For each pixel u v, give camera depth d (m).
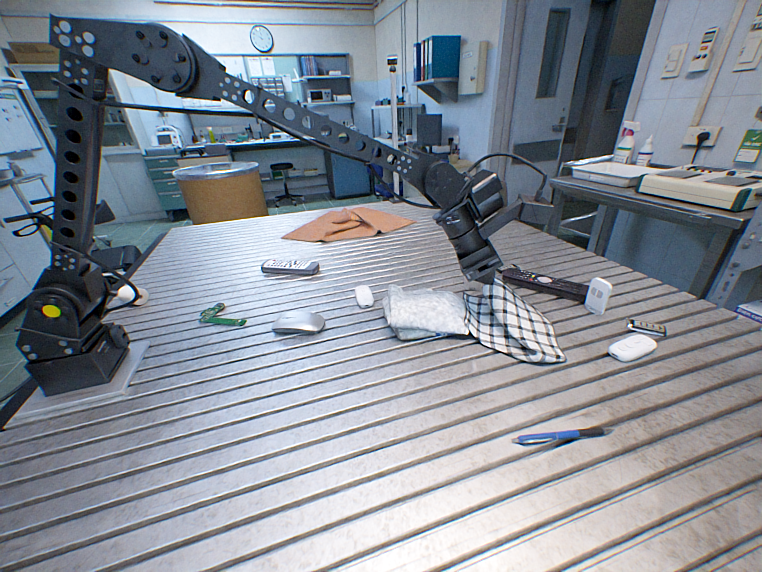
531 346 0.569
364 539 0.351
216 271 0.974
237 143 4.434
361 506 0.380
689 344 0.596
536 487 0.401
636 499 0.374
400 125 4.554
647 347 0.572
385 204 1.553
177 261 1.055
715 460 0.410
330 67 4.896
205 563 0.341
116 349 0.606
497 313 0.629
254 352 0.634
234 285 0.895
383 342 0.642
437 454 0.438
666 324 0.650
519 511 0.368
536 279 0.789
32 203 1.986
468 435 0.454
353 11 4.706
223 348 0.650
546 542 0.342
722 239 1.099
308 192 5.601
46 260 2.778
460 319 0.641
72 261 0.486
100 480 0.428
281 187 5.428
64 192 0.461
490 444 0.441
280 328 0.672
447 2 3.087
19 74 3.659
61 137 0.419
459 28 2.991
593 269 0.869
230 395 0.540
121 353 0.619
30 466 0.448
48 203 3.801
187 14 4.181
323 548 0.346
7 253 2.417
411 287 0.831
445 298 0.660
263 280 0.913
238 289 0.867
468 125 3.141
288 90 4.838
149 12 4.070
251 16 4.380
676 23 1.509
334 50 4.835
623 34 3.620
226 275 0.950
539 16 2.475
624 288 0.777
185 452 0.453
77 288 0.506
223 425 0.494
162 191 4.300
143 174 4.415
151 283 0.923
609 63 3.717
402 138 4.060
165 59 0.387
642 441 0.437
